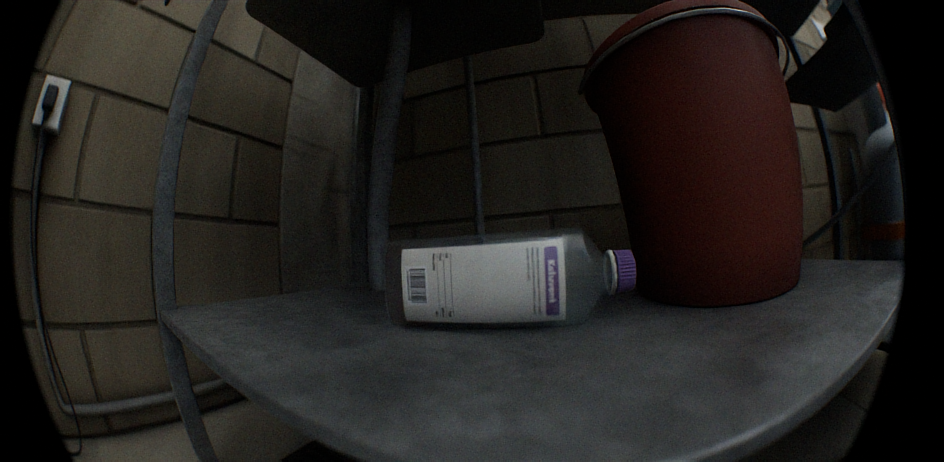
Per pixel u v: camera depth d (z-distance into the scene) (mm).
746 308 133
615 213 657
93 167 164
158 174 210
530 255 207
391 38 353
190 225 395
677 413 67
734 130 140
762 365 63
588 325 203
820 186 360
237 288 495
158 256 203
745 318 118
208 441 197
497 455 72
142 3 175
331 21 374
